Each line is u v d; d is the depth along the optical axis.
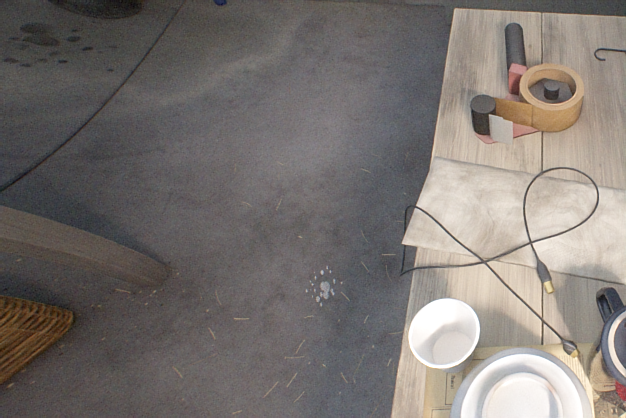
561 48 0.820
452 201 0.637
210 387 1.278
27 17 1.941
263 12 2.113
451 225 0.617
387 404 1.283
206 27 2.033
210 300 1.403
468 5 2.039
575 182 0.666
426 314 0.478
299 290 1.438
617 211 0.644
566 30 0.846
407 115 1.839
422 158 1.733
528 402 0.411
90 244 1.241
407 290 1.460
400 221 1.587
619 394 0.456
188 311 1.382
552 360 0.450
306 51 1.996
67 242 1.204
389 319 1.408
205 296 1.408
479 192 0.647
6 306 1.249
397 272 1.489
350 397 1.286
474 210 0.631
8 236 1.133
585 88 0.771
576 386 0.437
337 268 1.484
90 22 1.970
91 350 1.327
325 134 1.764
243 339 1.348
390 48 2.035
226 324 1.368
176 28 2.011
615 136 0.720
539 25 0.849
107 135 1.697
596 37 0.841
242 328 1.365
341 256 1.506
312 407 1.265
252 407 1.256
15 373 1.308
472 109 0.662
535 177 0.662
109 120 1.732
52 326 1.353
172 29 2.006
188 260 1.466
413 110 1.855
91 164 1.631
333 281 1.460
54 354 1.326
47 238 1.176
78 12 1.975
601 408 0.511
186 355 1.318
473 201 0.639
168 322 1.364
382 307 1.426
